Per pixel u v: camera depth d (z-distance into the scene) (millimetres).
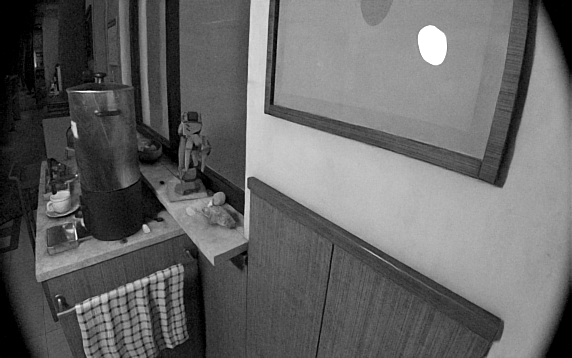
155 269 1042
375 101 447
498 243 348
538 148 296
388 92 427
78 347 878
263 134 710
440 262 417
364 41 443
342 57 481
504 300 349
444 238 407
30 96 7725
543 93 281
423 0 361
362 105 467
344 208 548
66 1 3159
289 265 698
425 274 439
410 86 399
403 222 456
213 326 1196
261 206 751
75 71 3524
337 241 546
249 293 885
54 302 787
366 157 491
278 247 722
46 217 1009
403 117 416
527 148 306
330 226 558
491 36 307
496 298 357
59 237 866
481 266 370
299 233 648
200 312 1272
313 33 520
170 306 1040
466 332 387
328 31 493
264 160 725
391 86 422
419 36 376
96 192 877
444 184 396
